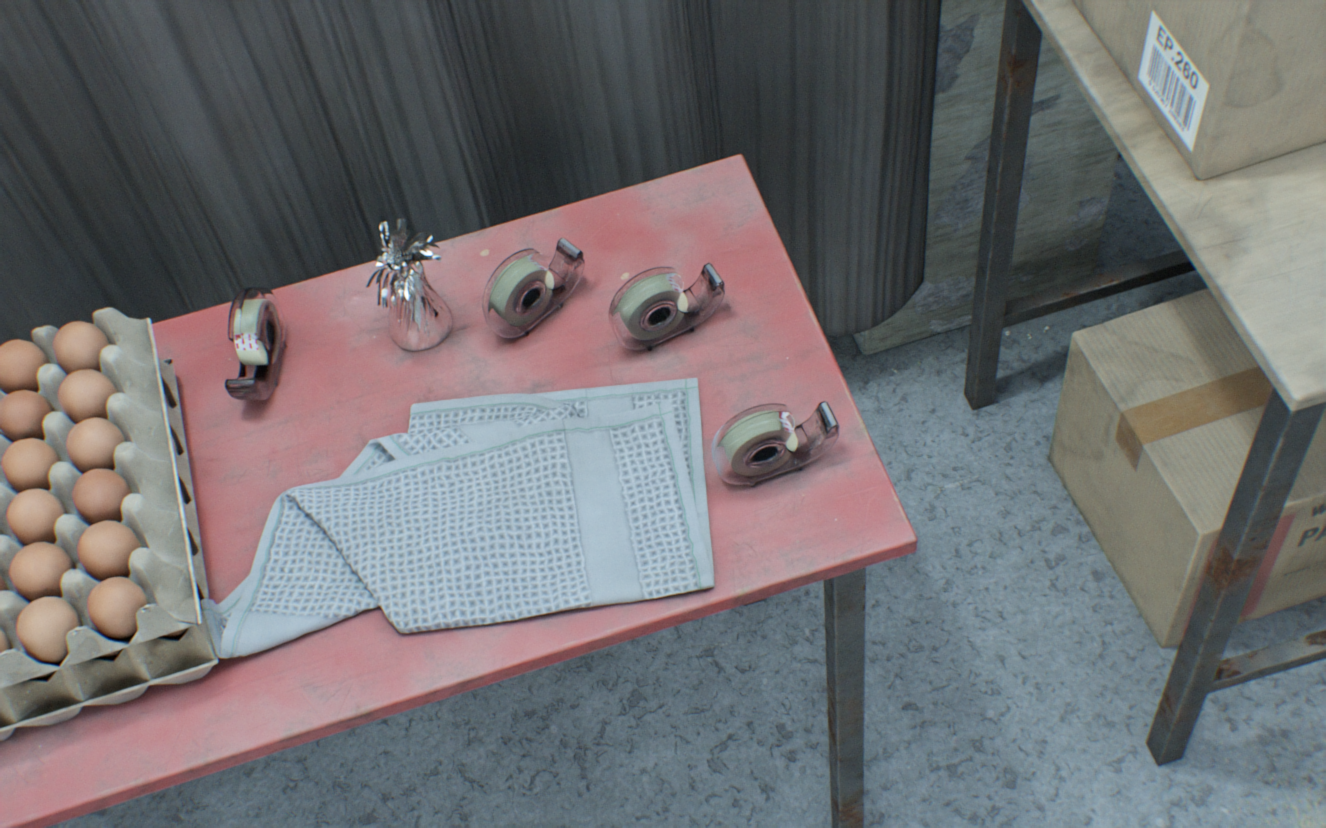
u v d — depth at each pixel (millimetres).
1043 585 2038
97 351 1317
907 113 1803
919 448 2169
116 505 1234
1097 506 2021
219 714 1234
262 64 1508
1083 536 2071
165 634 1246
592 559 1266
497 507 1287
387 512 1295
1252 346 1280
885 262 2019
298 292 1461
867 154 1838
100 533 1199
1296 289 1295
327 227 1691
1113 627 1997
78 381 1282
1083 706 1945
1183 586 1848
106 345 1326
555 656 1237
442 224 1732
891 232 1973
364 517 1292
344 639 1258
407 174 1682
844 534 1261
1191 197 1358
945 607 2035
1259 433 1384
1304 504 1772
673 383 1356
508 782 1969
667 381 1358
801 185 1900
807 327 1377
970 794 1900
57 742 1237
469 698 2037
